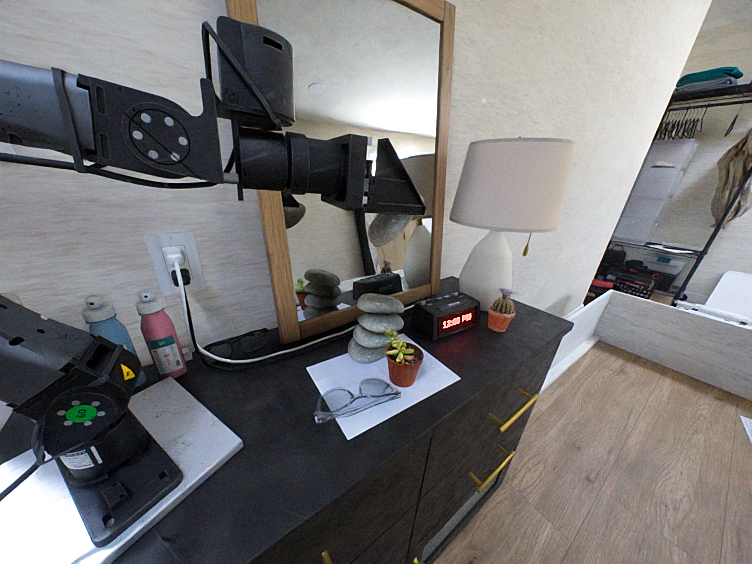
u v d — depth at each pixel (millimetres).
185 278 456
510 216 548
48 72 171
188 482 295
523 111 896
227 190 479
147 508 268
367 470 326
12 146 329
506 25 718
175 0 363
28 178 345
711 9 2071
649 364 1795
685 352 1692
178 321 510
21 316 232
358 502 354
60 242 382
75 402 239
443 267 951
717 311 2417
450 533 781
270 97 225
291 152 251
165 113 194
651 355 1827
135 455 305
